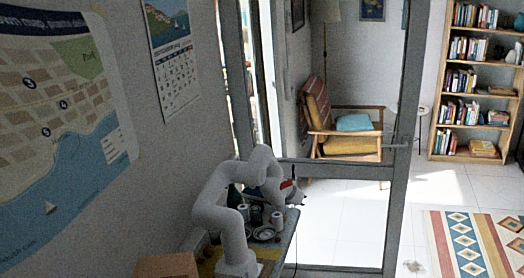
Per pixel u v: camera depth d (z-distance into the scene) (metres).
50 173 0.765
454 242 2.845
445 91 3.557
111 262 1.003
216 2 4.785
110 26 0.905
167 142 1.266
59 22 0.777
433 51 3.605
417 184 3.559
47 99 0.749
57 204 0.790
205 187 1.217
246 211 1.570
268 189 1.393
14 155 0.697
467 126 3.703
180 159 1.366
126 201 1.062
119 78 0.965
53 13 0.768
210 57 1.529
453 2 3.059
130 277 1.100
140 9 1.014
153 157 1.188
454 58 3.375
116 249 1.025
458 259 2.687
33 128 0.725
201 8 1.387
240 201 1.617
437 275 2.549
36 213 0.741
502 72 3.625
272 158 1.324
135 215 1.113
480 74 3.664
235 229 1.158
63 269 0.819
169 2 1.148
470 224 3.039
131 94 1.033
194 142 1.464
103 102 0.912
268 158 1.299
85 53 0.833
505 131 3.839
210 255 1.394
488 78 3.677
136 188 1.108
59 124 0.778
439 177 3.678
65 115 0.792
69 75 0.795
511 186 3.562
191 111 1.417
